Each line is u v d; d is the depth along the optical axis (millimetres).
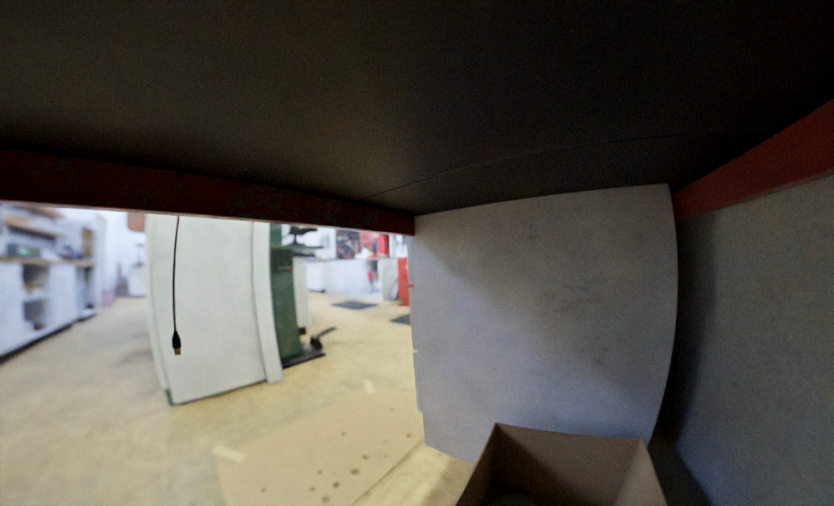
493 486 312
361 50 78
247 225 1041
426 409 484
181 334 673
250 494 327
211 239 858
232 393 821
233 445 494
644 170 200
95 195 71
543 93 109
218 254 890
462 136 171
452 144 185
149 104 59
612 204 283
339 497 401
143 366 743
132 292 2659
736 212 140
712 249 197
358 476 494
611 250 286
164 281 634
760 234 104
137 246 3045
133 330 1203
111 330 1025
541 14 56
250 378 943
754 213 110
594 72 82
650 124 114
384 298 4058
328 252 5828
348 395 1011
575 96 106
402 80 103
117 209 91
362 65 88
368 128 151
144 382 613
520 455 303
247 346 971
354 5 54
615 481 200
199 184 159
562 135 157
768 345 82
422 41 77
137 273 2807
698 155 134
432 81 105
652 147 145
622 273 274
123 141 70
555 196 338
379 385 1132
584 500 220
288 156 172
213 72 63
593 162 202
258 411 740
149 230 580
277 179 218
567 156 196
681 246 291
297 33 60
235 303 951
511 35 70
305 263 2076
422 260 493
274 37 59
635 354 251
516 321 375
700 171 166
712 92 60
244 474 388
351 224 352
